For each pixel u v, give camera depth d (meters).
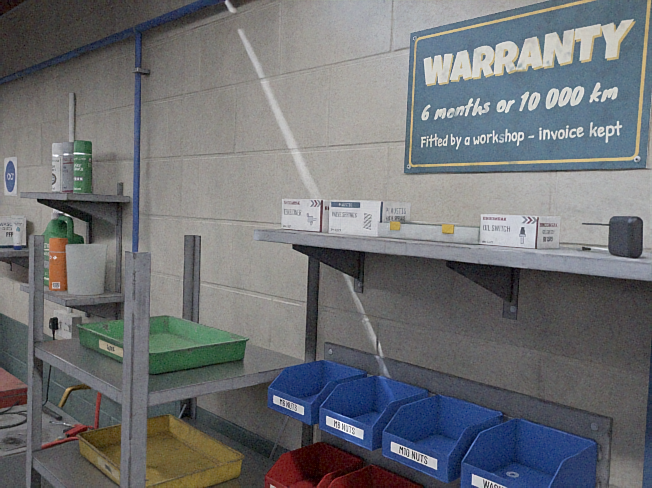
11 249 2.977
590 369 1.081
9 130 3.348
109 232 2.477
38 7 2.990
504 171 1.195
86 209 2.306
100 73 2.508
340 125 1.518
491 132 1.209
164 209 2.154
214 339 1.686
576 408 1.095
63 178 2.435
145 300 1.260
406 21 1.363
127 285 1.257
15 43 3.240
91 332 1.603
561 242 1.115
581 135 1.082
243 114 1.809
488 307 1.225
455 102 1.269
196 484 1.506
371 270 1.451
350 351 1.488
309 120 1.600
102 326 1.728
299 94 1.627
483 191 1.229
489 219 1.038
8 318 3.408
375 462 1.435
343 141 1.511
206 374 1.438
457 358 1.280
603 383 1.065
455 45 1.267
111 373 1.419
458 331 1.277
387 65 1.405
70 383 2.789
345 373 1.478
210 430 1.917
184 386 1.343
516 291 1.177
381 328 1.433
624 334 1.039
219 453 1.672
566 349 1.111
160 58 2.156
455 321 1.283
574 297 1.099
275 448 1.711
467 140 1.249
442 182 1.301
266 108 1.730
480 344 1.241
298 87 1.629
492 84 1.206
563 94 1.104
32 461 1.689
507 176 1.191
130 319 1.249
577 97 1.086
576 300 1.097
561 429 1.108
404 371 1.367
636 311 1.025
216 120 1.911
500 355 1.208
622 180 1.037
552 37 1.118
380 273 1.430
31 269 1.663
